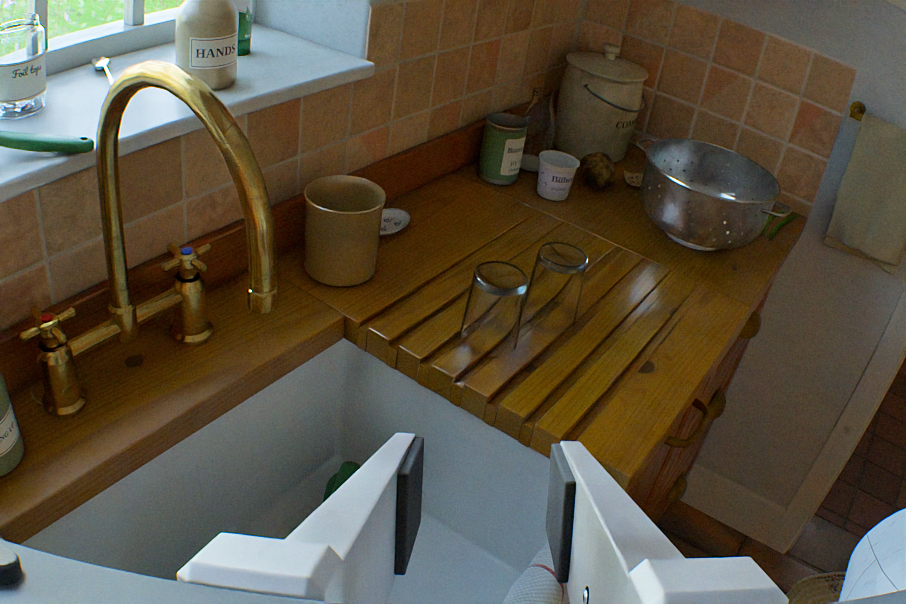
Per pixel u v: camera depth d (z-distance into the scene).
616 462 0.838
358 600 0.092
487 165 1.368
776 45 1.385
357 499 0.107
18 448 0.685
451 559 1.009
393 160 1.228
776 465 1.747
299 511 1.038
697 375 0.992
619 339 1.036
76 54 0.937
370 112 1.152
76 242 0.798
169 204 0.897
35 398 0.772
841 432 1.604
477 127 1.401
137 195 0.848
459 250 1.170
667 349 1.032
